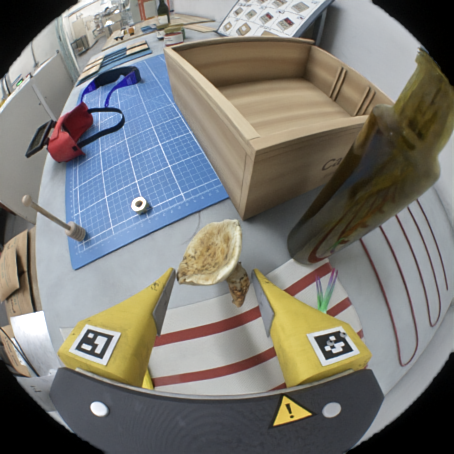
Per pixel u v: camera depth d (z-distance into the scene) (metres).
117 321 0.068
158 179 0.245
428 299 0.168
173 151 0.264
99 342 0.053
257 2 0.342
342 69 0.247
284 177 0.168
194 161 0.256
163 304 0.097
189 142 0.270
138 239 0.217
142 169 0.253
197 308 0.187
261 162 0.130
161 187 0.240
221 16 0.692
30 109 0.368
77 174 0.256
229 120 0.130
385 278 0.191
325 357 0.051
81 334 0.053
